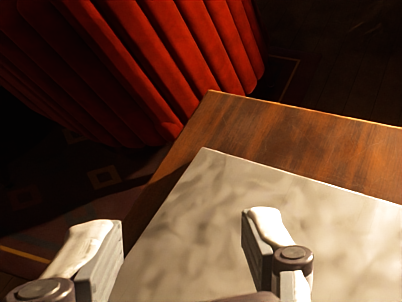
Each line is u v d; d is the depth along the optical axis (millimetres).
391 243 435
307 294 95
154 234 435
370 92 1570
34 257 1162
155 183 489
